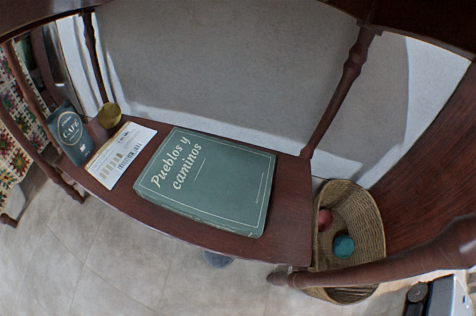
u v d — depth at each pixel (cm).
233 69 36.3
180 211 26.9
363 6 13.8
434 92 19.8
